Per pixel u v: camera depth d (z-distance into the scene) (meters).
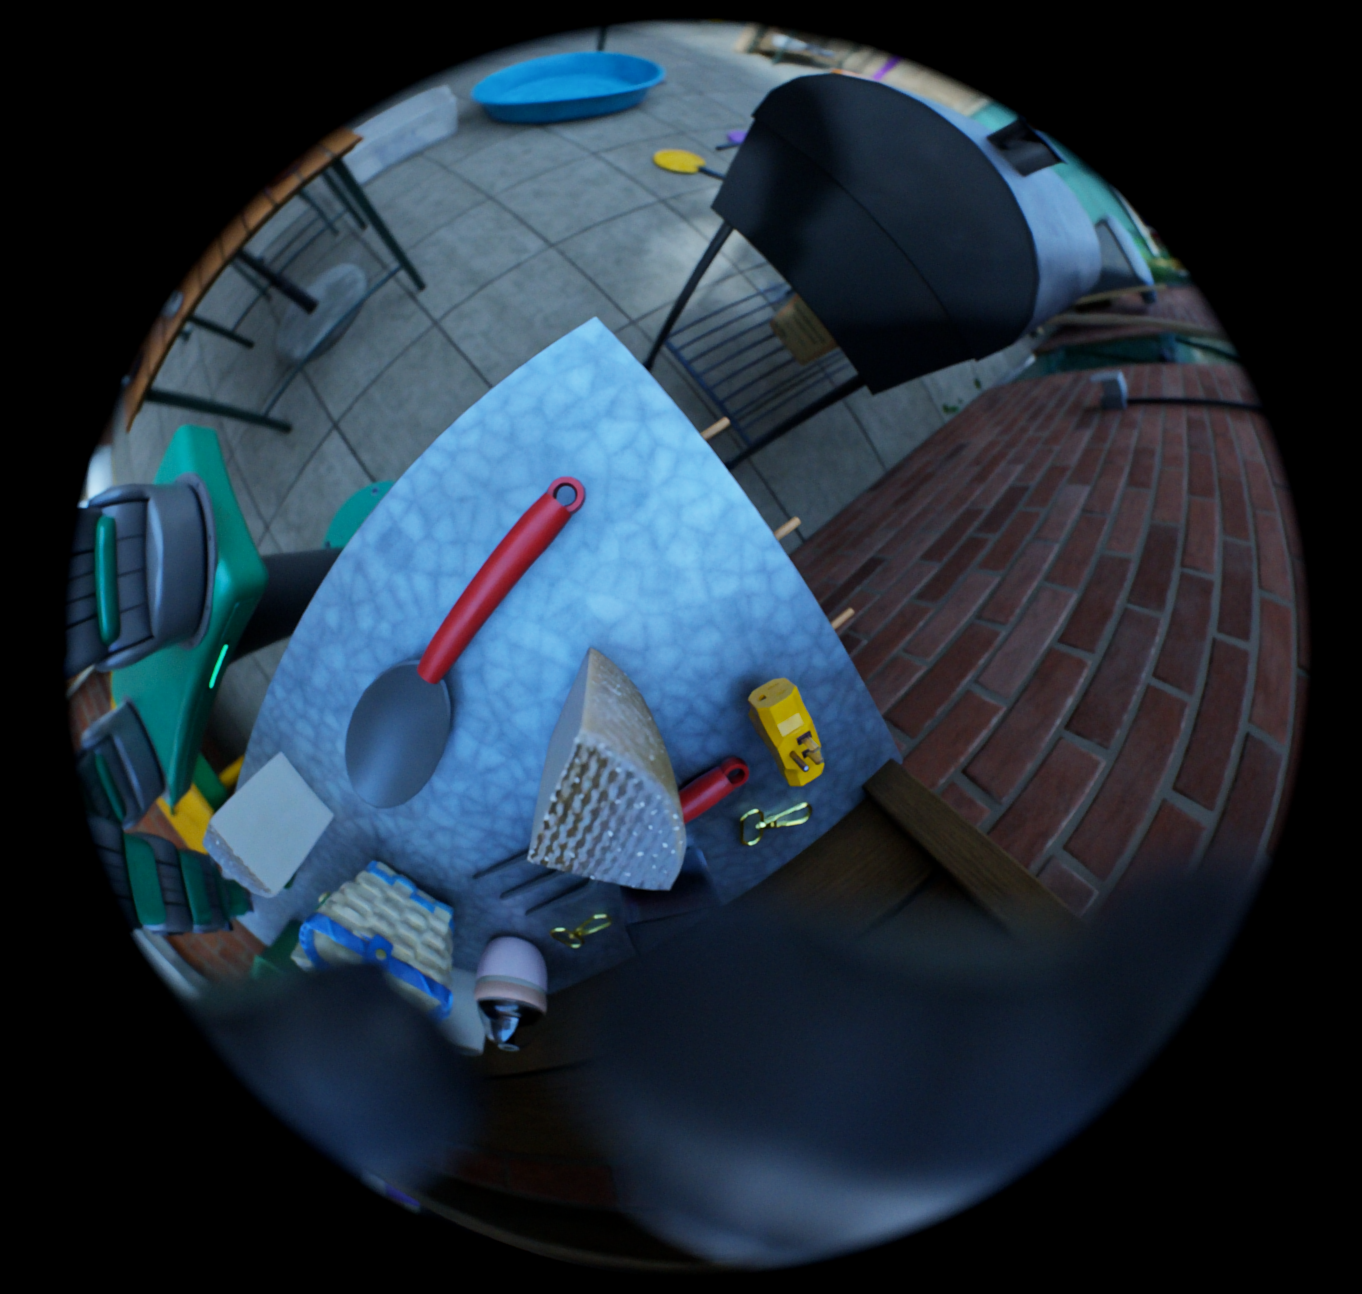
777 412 1.046
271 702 0.202
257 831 0.145
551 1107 0.199
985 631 0.440
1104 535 0.340
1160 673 0.185
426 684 0.225
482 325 0.768
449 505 0.212
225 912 0.113
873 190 0.154
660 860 0.175
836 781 0.348
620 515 0.241
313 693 0.214
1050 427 0.621
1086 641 0.295
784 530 0.330
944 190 0.104
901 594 0.645
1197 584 0.161
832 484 1.150
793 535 1.169
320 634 0.206
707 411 1.006
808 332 0.695
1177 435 0.218
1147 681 0.198
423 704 0.234
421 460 0.197
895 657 0.542
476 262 0.672
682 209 0.739
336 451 0.754
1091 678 0.267
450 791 0.264
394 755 0.240
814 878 0.332
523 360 0.842
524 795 0.279
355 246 0.454
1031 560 0.445
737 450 1.058
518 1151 0.132
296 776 0.218
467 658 0.242
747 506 0.257
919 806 0.294
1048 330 1.146
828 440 1.105
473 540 0.223
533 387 0.203
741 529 0.261
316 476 0.752
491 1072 0.263
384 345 0.689
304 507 0.765
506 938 0.313
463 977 0.317
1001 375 1.167
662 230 0.766
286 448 0.675
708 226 0.784
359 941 0.163
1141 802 0.147
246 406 0.532
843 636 0.679
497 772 0.269
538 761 0.274
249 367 0.469
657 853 0.173
